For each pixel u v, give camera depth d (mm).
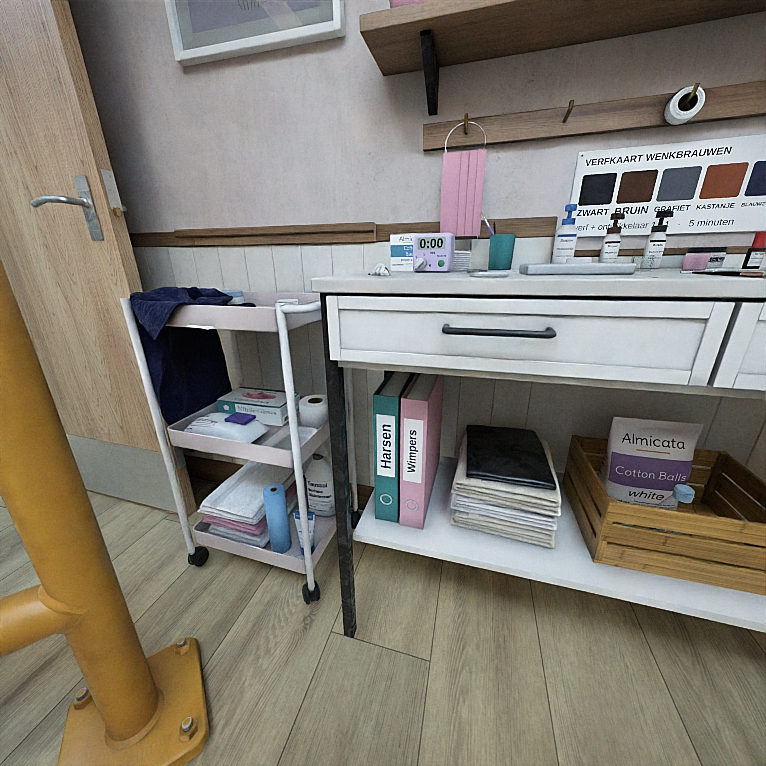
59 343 1105
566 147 740
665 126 683
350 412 1030
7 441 427
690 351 426
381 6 746
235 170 954
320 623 860
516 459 753
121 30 913
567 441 950
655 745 646
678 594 612
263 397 1014
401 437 695
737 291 390
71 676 762
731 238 717
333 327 544
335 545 1092
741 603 597
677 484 676
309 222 946
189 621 870
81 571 514
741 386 421
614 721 678
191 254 1078
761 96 626
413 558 1042
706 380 429
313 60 815
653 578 642
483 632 836
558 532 749
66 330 1073
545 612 881
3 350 408
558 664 770
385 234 894
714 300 422
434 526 768
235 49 828
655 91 675
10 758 642
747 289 387
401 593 934
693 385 435
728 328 412
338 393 604
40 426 448
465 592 935
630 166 716
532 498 679
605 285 422
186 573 1003
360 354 547
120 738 625
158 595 939
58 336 1095
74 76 783
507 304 462
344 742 651
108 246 909
